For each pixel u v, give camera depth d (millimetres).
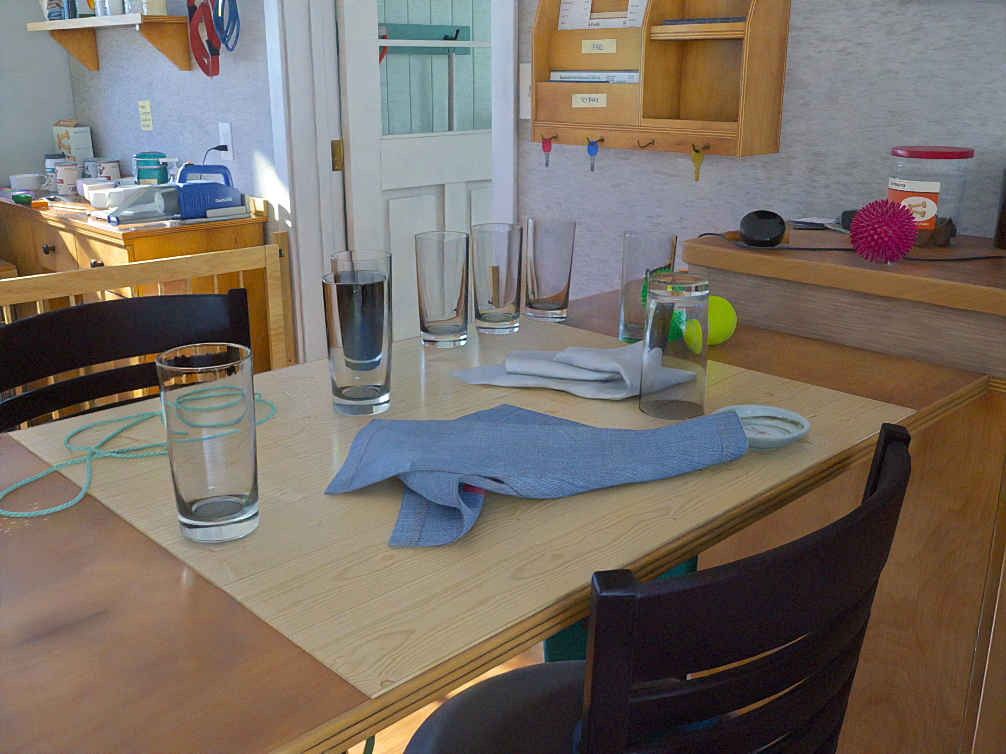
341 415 1066
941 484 1277
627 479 873
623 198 2006
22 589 717
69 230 3009
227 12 2935
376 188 3011
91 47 3606
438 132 3138
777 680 712
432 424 1026
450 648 638
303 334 2999
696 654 658
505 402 1106
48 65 3787
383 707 593
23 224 3341
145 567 748
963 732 1326
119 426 1035
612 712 658
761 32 1621
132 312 1389
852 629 776
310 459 947
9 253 3505
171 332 1423
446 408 1087
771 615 674
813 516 1425
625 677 647
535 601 694
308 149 2865
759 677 699
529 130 2154
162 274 2653
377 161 2992
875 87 1590
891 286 1250
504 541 782
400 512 828
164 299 1411
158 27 3058
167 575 736
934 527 1296
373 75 2917
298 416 1063
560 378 1182
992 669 1259
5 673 618
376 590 709
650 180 1948
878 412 1071
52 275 2463
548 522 814
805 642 726
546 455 939
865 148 1622
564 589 710
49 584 724
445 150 3167
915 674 1359
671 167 1906
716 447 918
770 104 1684
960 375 1206
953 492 1268
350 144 2912
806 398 1116
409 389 1151
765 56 1644
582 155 2061
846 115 1634
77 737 559
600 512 833
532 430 1007
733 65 1758
